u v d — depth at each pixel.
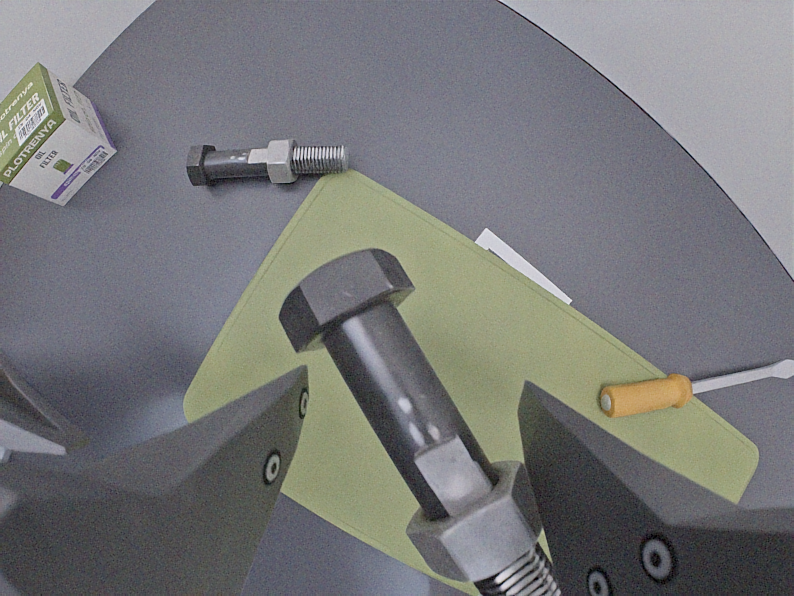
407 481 0.083
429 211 0.262
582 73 0.273
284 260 0.256
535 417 0.085
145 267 0.256
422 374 0.084
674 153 0.270
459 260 0.258
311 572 0.245
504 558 0.070
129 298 0.254
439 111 0.267
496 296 0.257
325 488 0.247
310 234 0.257
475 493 0.079
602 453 0.061
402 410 0.080
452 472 0.080
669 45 0.203
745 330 0.263
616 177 0.267
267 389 0.078
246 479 0.063
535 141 0.267
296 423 0.086
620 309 0.261
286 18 0.271
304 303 0.080
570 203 0.265
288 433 0.082
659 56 0.218
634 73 0.248
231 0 0.272
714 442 0.254
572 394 0.254
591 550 0.058
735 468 0.253
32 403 0.074
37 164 0.204
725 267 0.265
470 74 0.270
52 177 0.225
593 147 0.268
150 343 0.252
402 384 0.082
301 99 0.266
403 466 0.082
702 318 0.262
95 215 0.257
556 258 0.262
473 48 0.271
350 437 0.250
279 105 0.265
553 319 0.257
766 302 0.265
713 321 0.262
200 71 0.266
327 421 0.250
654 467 0.056
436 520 0.080
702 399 0.258
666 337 0.261
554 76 0.272
